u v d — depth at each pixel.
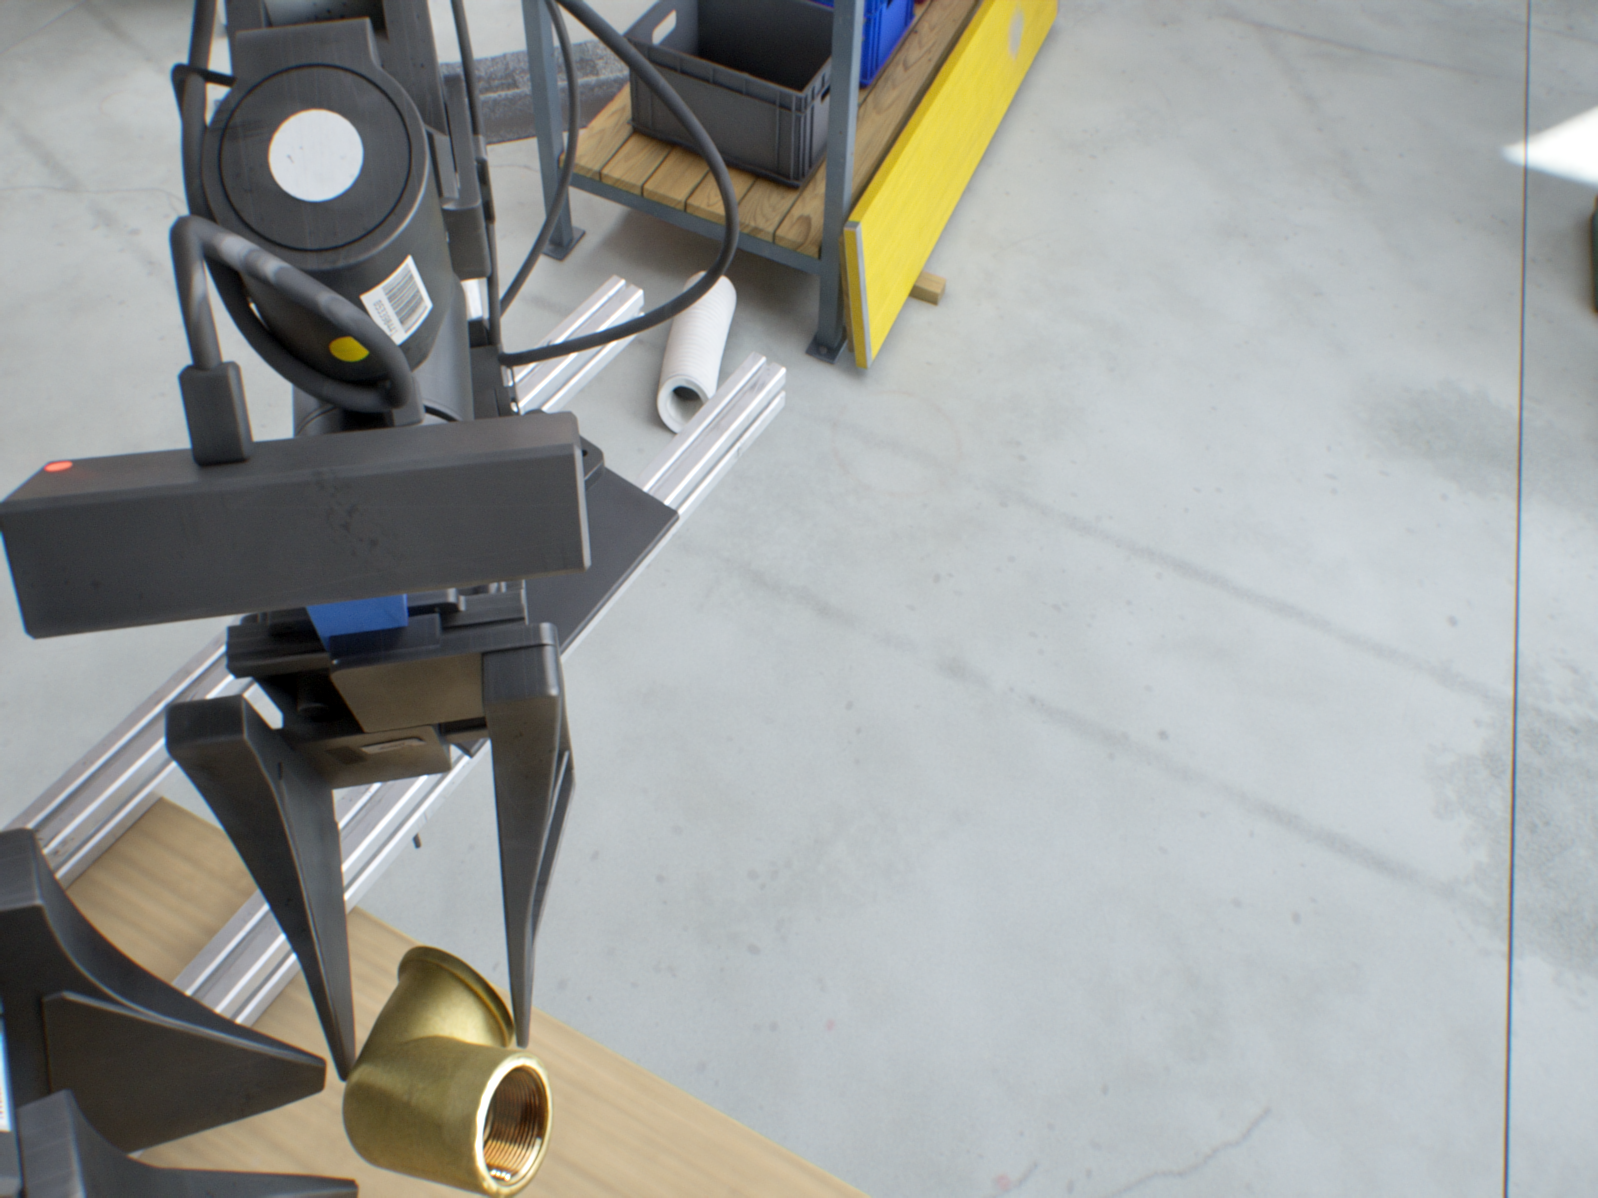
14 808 1.663
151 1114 0.323
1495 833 1.745
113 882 0.640
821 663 1.874
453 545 0.268
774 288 2.430
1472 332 2.446
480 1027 0.373
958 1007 1.554
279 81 0.309
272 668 0.319
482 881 1.629
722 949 1.587
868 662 1.879
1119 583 2.000
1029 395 2.271
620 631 1.894
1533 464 2.219
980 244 2.552
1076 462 2.168
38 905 0.261
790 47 2.456
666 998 1.544
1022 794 1.749
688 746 1.772
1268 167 2.782
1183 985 1.585
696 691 1.832
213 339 0.256
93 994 0.286
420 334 0.339
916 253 2.387
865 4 2.424
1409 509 2.134
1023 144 2.794
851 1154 1.440
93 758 0.648
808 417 2.207
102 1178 0.248
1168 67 3.039
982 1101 1.484
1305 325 2.436
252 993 0.594
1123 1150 1.457
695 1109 0.584
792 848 1.680
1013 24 2.750
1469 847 1.729
